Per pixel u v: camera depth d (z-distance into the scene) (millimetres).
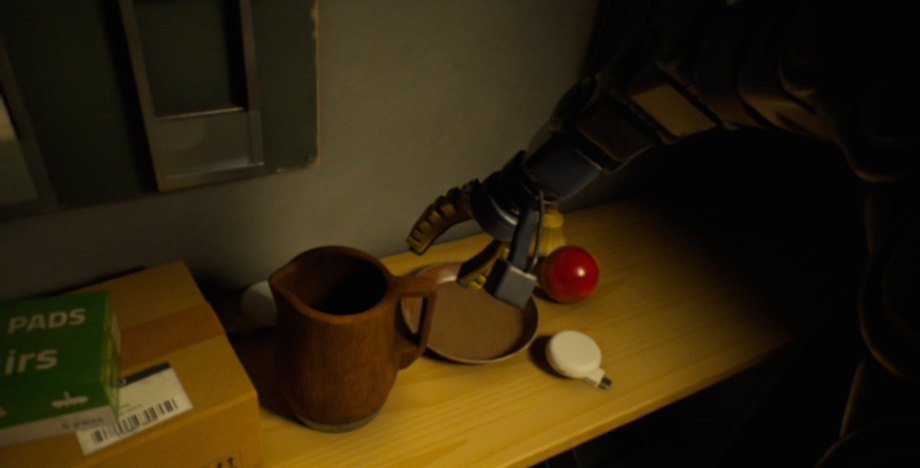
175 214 709
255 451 627
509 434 715
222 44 599
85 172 613
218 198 722
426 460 676
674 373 817
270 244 800
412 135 799
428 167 846
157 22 560
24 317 524
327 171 771
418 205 881
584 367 761
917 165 154
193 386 567
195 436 561
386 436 692
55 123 572
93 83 566
